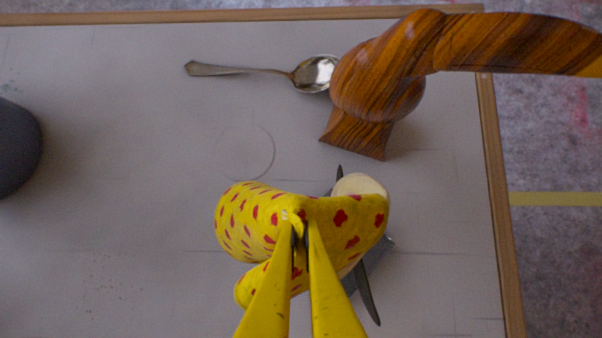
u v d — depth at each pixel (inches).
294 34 15.79
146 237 13.92
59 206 14.41
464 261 13.12
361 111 10.66
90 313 13.34
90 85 15.68
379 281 13.10
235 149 14.62
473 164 13.98
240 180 14.29
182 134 14.90
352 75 9.63
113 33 16.27
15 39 16.46
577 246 44.52
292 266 5.49
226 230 10.15
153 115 15.18
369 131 12.92
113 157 14.80
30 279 13.75
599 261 43.97
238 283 7.58
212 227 13.89
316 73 15.05
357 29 15.70
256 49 15.70
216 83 15.40
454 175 13.91
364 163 14.21
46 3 57.50
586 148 47.44
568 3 52.82
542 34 6.48
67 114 15.39
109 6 56.75
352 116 12.37
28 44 16.36
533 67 7.08
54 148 15.03
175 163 14.61
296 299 13.09
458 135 14.30
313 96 15.02
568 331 42.26
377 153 13.65
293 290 7.20
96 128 15.16
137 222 14.09
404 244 13.38
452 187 13.80
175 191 14.32
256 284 6.97
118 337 13.08
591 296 43.05
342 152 14.37
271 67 15.45
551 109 48.99
